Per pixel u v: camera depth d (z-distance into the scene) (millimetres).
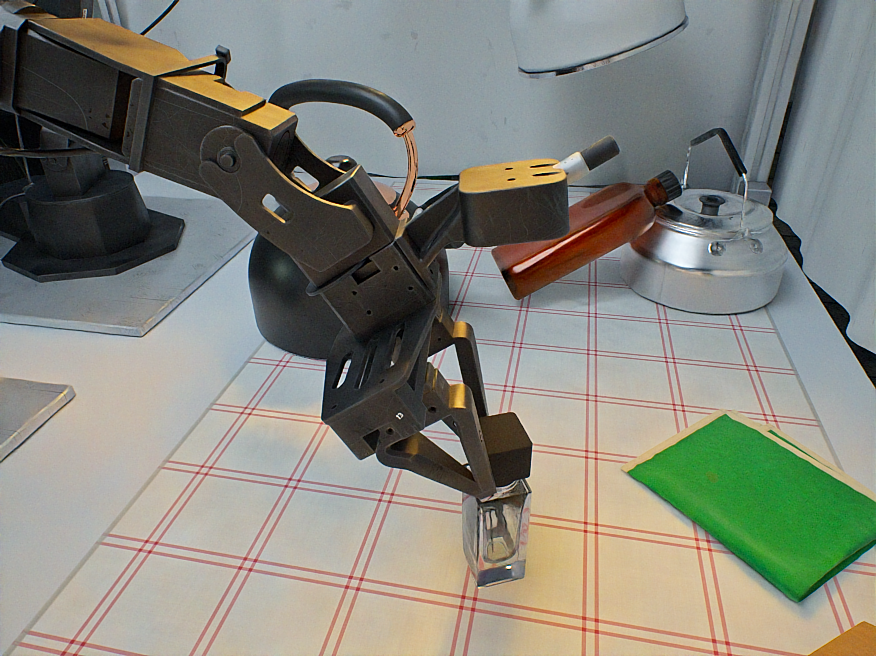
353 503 453
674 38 912
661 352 611
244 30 1026
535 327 655
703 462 476
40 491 470
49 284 734
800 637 361
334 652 358
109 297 704
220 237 844
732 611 376
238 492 464
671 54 924
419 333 273
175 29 1043
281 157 289
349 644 362
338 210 265
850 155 663
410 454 306
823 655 343
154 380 588
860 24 706
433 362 604
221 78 288
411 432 257
